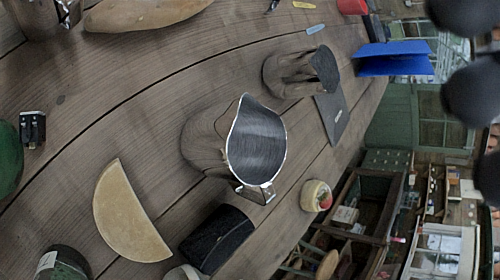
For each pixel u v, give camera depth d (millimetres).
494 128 1471
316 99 481
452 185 2102
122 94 181
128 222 171
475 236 1284
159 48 208
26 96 76
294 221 459
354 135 705
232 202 324
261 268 385
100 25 118
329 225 2079
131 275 184
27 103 79
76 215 135
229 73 300
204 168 219
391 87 2439
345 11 603
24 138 72
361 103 758
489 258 933
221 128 188
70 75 121
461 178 2089
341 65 605
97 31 126
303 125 457
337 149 599
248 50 322
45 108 101
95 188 145
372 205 2559
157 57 208
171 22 187
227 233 247
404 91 2348
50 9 52
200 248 228
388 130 2859
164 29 206
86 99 144
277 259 423
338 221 2007
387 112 2708
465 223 1538
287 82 319
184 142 230
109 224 153
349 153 677
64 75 114
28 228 75
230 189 320
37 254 78
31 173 88
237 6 290
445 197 1917
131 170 199
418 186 2437
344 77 624
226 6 273
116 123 180
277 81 328
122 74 176
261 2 329
